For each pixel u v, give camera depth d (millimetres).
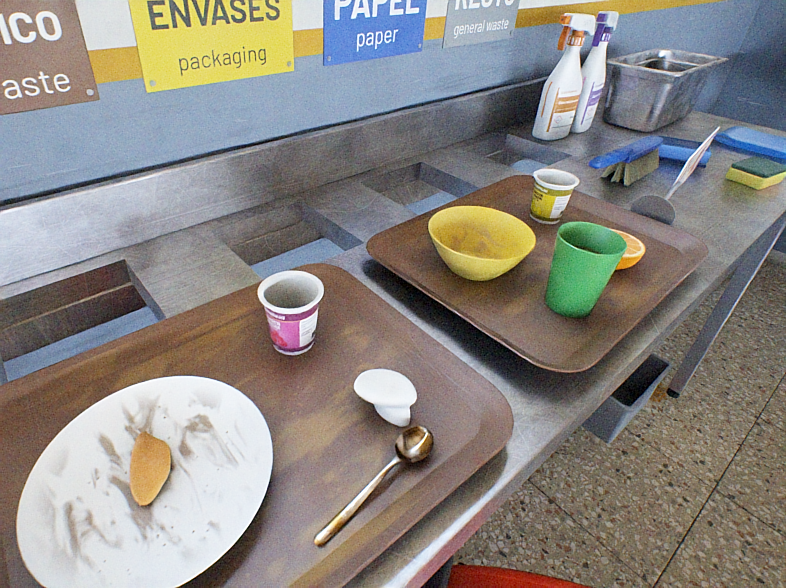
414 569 350
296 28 747
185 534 352
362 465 410
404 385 440
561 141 1112
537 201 760
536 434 449
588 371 517
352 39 819
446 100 1013
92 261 662
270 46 730
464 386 477
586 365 492
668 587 1153
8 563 340
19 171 596
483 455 404
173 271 647
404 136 962
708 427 1540
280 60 751
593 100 1124
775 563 1206
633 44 1497
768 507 1326
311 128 853
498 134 1140
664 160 1024
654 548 1227
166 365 498
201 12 645
